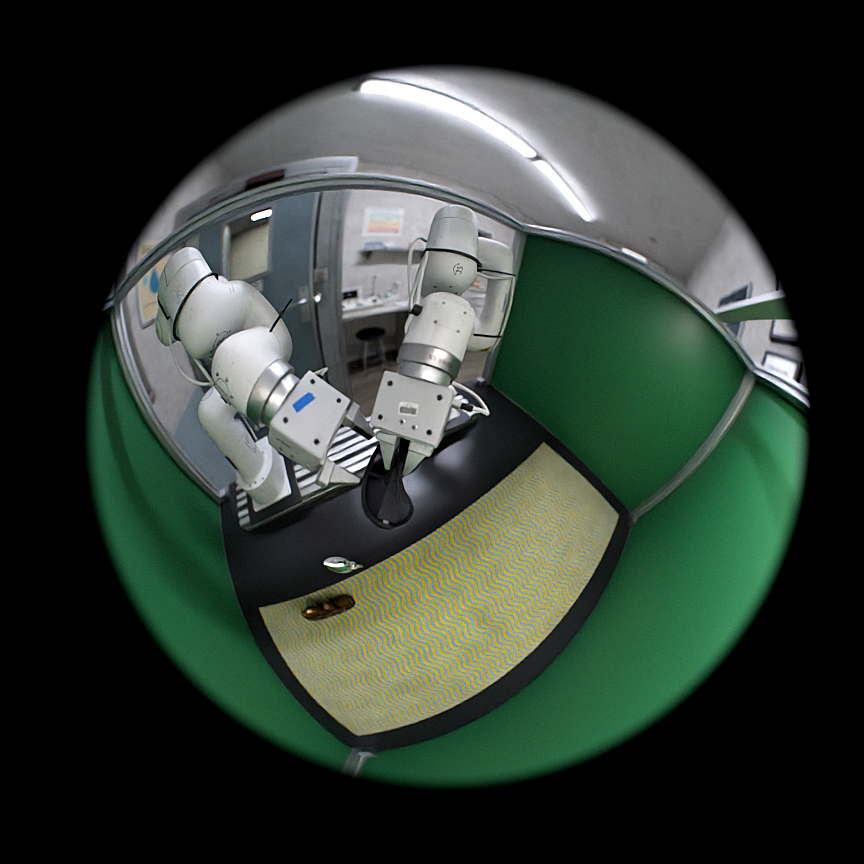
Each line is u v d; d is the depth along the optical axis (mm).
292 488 359
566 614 250
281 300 657
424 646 208
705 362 139
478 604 284
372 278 1728
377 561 335
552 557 367
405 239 1546
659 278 154
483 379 803
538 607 276
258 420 135
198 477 192
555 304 468
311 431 165
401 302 1840
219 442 178
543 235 339
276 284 569
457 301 207
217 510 247
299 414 160
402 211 1216
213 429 159
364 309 1618
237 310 102
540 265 429
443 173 868
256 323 137
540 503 475
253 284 460
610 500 487
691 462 221
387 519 196
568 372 539
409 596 291
